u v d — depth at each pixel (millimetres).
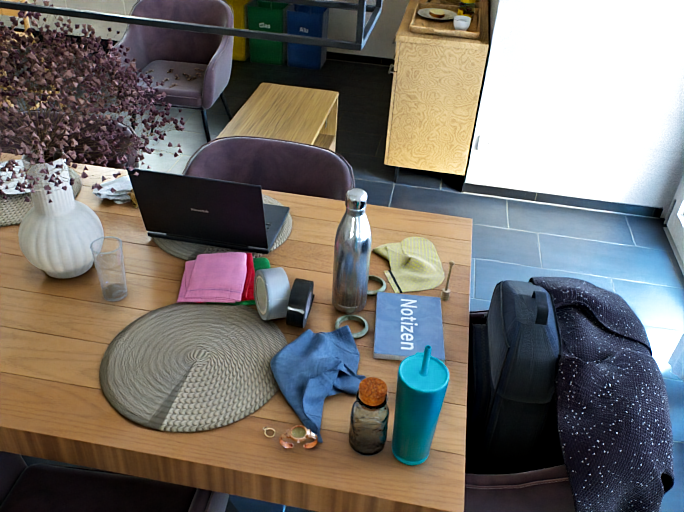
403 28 3243
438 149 3442
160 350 1354
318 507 1148
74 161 2232
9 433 1189
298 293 1378
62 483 1415
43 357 1325
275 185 2149
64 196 1442
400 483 1126
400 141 3456
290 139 2801
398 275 1608
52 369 1300
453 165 3478
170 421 1204
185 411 1226
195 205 1565
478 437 1417
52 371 1296
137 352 1345
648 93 3094
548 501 1252
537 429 1346
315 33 4846
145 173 1515
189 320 1434
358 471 1141
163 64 3564
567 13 2962
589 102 3166
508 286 1435
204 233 1638
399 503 1100
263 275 1398
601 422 1201
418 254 1691
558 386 1249
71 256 1469
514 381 1277
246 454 1158
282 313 1411
